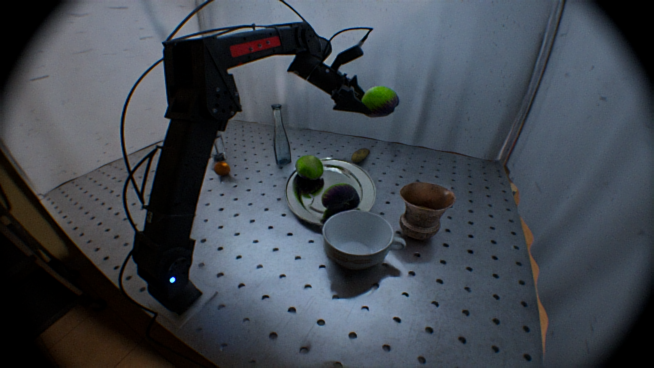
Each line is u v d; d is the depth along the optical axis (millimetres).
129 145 891
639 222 197
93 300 905
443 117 819
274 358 286
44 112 575
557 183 423
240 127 1152
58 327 842
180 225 297
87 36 601
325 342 308
